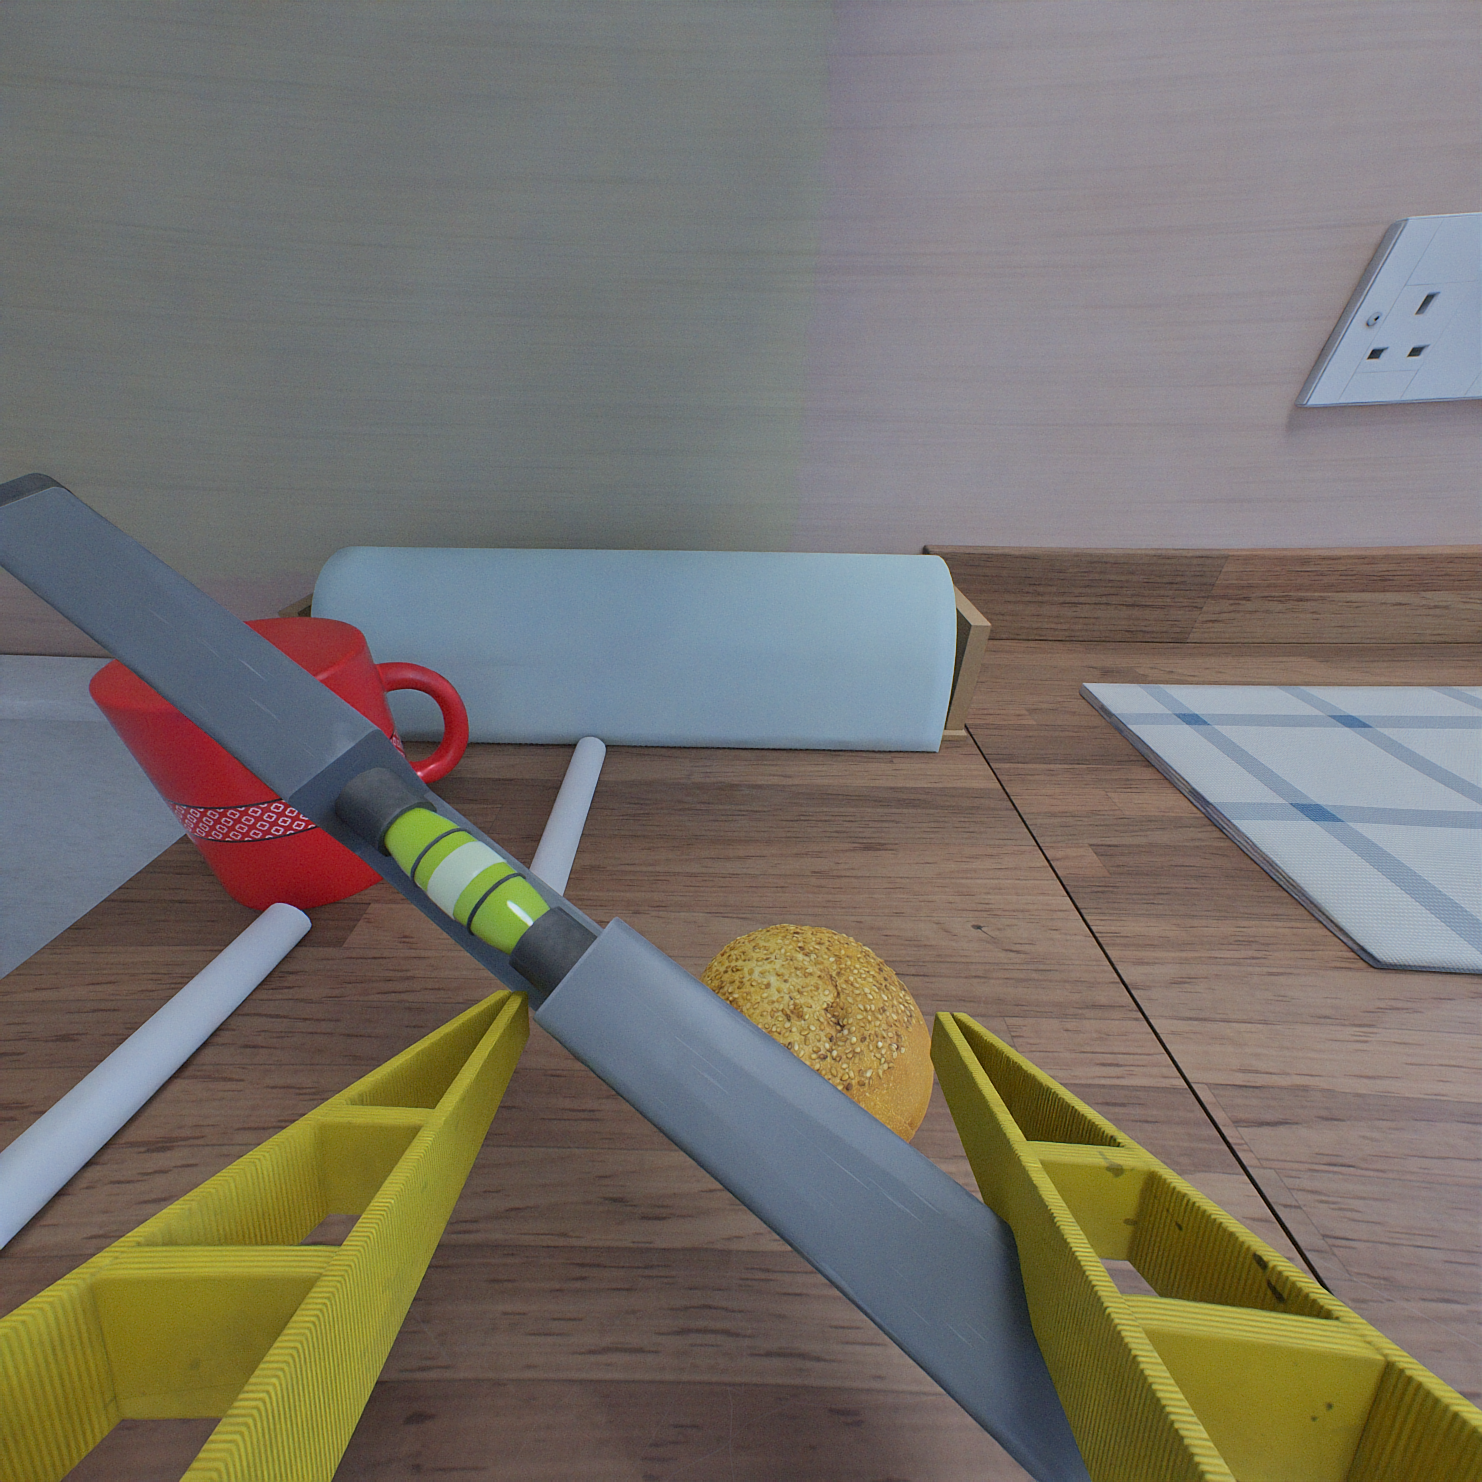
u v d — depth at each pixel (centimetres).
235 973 19.7
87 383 41.2
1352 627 46.9
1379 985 21.7
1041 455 42.2
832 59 32.2
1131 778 32.1
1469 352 38.4
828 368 39.5
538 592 31.8
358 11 31.9
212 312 38.8
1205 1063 19.1
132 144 34.9
